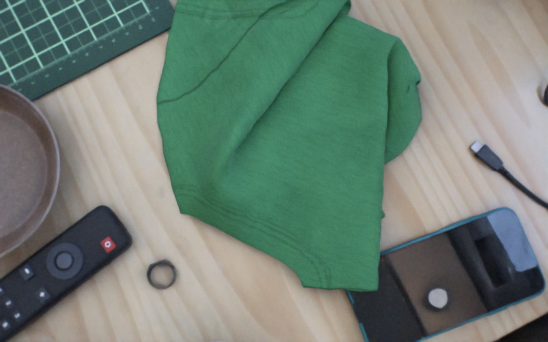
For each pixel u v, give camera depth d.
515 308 0.434
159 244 0.441
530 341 0.484
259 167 0.432
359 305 0.423
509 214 0.435
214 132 0.439
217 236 0.442
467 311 0.423
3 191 0.442
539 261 0.440
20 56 0.462
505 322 0.432
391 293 0.425
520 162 0.453
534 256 0.432
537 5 0.476
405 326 0.421
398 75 0.435
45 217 0.444
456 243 0.431
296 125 0.437
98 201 0.446
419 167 0.452
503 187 0.450
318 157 0.437
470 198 0.448
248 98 0.429
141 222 0.444
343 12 0.463
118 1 0.470
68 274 0.420
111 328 0.430
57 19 0.468
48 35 0.465
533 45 0.470
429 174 0.451
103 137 0.455
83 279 0.424
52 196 0.420
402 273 0.427
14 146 0.446
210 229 0.443
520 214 0.446
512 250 0.431
